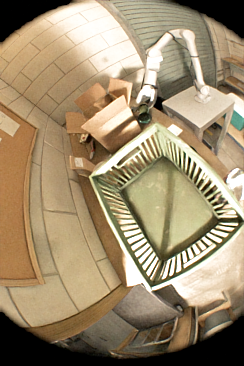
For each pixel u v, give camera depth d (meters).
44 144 0.610
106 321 0.766
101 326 0.701
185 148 0.273
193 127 0.521
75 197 0.607
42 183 0.440
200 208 0.372
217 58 0.695
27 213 0.276
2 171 0.250
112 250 0.474
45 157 0.558
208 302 0.452
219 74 1.036
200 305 0.482
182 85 1.126
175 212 0.414
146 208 0.473
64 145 0.865
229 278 0.499
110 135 0.556
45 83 0.610
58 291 0.178
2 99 0.307
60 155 0.724
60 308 0.126
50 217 0.376
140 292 0.718
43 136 0.641
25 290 0.099
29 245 0.213
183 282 0.781
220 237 0.199
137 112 0.711
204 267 0.754
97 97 0.617
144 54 0.665
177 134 0.527
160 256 0.373
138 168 0.564
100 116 0.409
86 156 0.776
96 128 0.477
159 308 0.548
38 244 0.254
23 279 0.120
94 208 0.599
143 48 0.599
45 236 0.300
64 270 0.262
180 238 0.368
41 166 0.494
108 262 0.461
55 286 0.187
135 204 0.500
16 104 0.451
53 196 0.460
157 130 0.360
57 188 0.517
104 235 0.520
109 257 0.466
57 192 0.500
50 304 0.117
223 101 0.428
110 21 0.272
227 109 0.429
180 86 1.134
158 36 0.475
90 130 0.461
